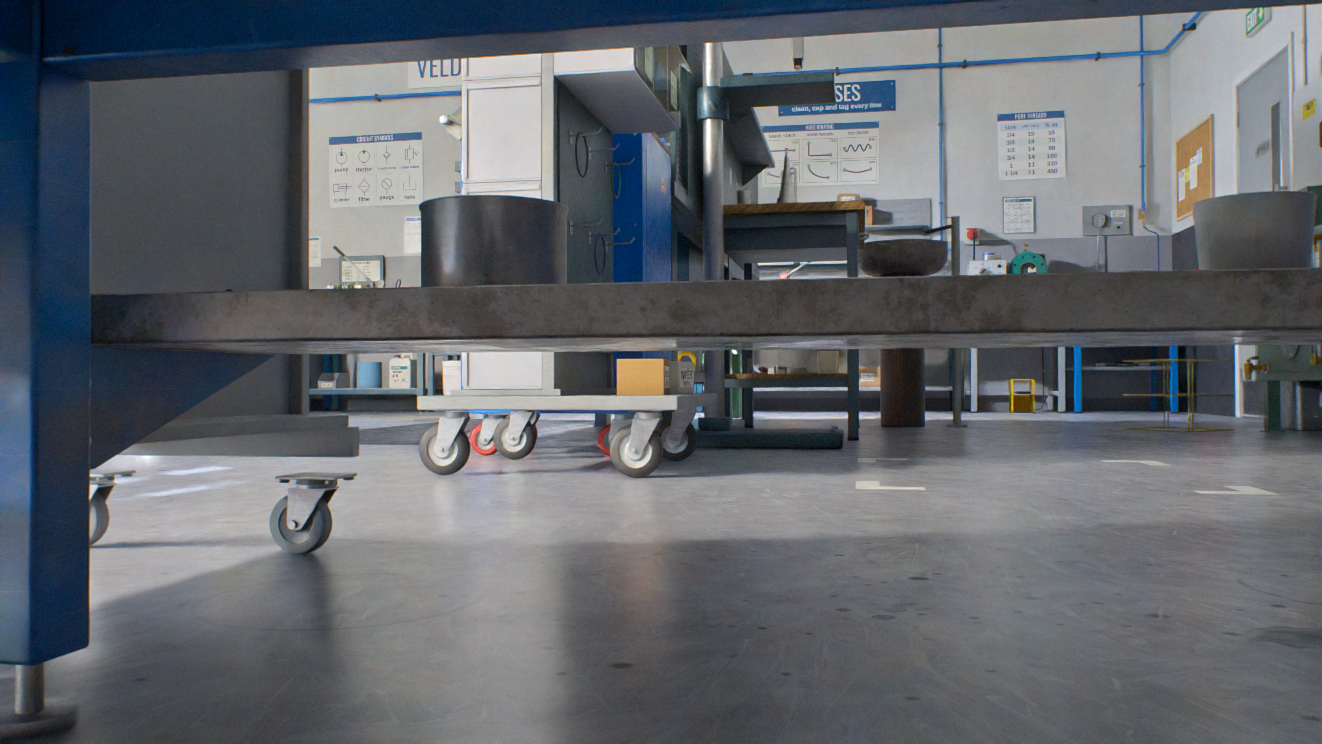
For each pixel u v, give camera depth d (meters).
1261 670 0.797
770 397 8.275
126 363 0.764
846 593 1.094
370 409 8.888
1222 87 6.646
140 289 1.079
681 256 4.410
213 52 0.636
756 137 4.535
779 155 8.279
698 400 2.660
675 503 1.919
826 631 0.927
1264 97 5.961
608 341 0.706
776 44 8.300
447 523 1.655
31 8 0.655
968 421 5.865
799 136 8.252
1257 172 6.073
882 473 2.535
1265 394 4.526
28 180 0.654
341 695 0.742
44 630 0.657
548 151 2.456
